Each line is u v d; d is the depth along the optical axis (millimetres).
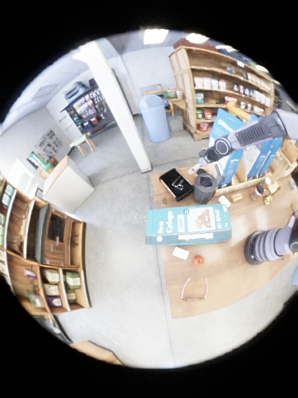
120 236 1373
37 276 420
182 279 437
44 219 796
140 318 754
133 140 1241
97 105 2643
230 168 416
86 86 1666
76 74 932
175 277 450
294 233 107
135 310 831
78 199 1765
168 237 485
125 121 989
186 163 1688
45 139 2168
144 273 1081
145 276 1060
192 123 1774
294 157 167
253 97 773
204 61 508
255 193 467
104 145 2798
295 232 103
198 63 598
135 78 2058
